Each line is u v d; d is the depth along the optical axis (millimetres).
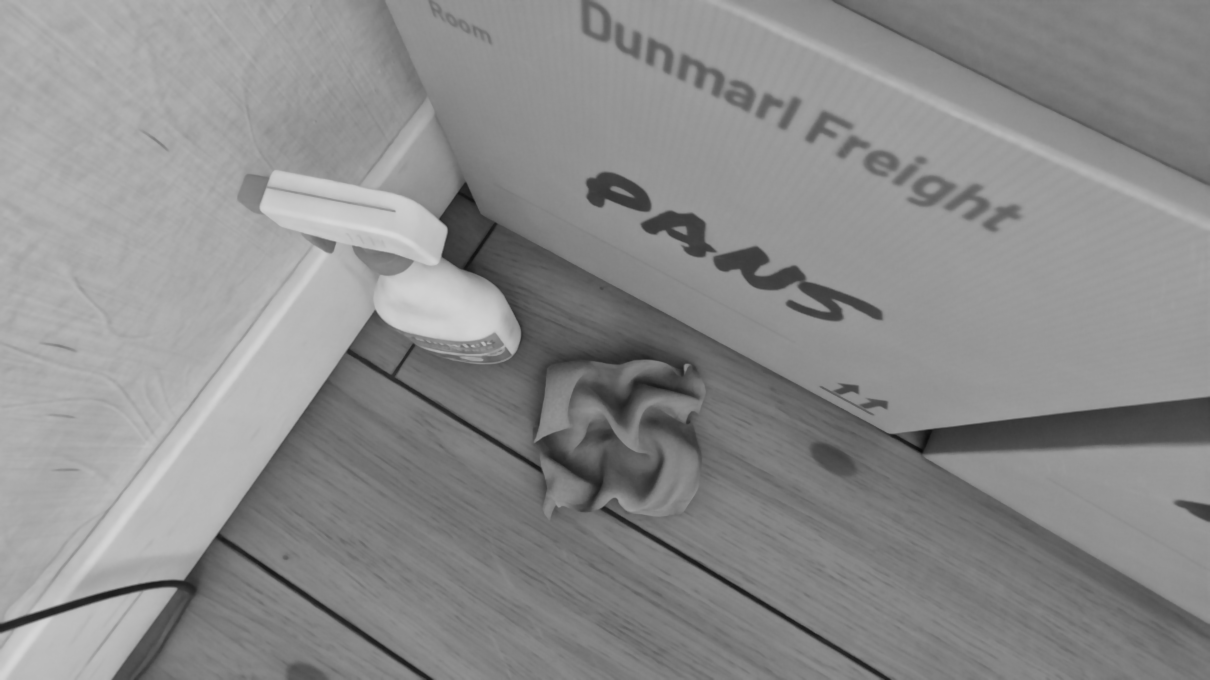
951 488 503
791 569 482
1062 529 471
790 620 473
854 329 363
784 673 461
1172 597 468
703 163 286
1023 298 250
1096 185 183
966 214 223
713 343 533
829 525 492
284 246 399
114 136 262
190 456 396
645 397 481
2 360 267
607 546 484
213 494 443
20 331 268
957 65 189
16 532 321
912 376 380
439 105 384
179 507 414
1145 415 311
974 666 465
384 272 320
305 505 487
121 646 436
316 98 358
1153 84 162
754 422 515
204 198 320
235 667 454
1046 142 182
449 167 524
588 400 480
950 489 502
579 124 314
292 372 458
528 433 508
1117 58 162
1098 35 159
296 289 414
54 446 315
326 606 468
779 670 461
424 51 329
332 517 485
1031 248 221
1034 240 217
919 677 462
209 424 397
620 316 538
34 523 329
